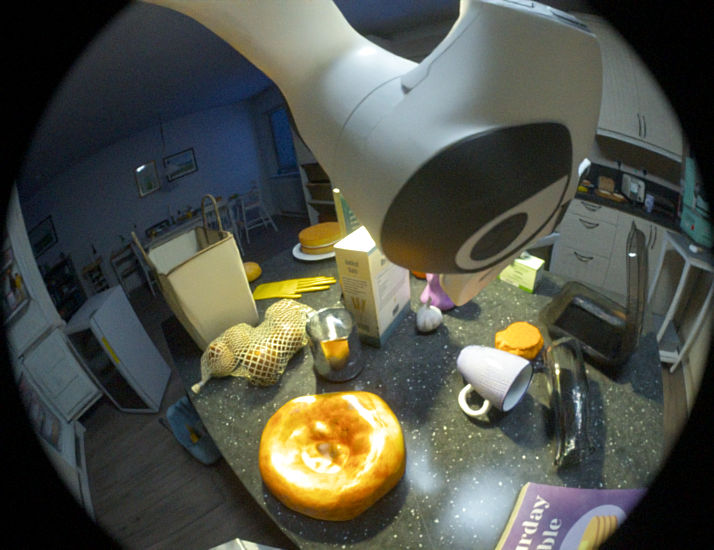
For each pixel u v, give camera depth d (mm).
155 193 3482
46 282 1958
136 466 943
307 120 137
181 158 3649
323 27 100
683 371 647
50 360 820
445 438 336
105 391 1192
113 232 3022
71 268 2319
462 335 517
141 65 1068
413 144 82
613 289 1381
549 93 66
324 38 107
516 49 58
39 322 750
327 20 97
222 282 541
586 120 76
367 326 515
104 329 1074
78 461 698
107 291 1284
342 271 478
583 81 58
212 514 797
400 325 578
